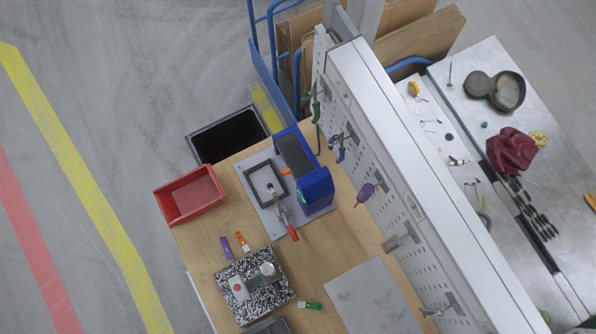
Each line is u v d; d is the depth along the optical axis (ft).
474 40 8.198
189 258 4.250
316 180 3.695
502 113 5.145
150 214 7.335
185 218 4.197
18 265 7.108
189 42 8.149
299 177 3.958
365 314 3.282
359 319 3.273
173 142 7.656
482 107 5.162
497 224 4.814
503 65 5.303
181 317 6.925
